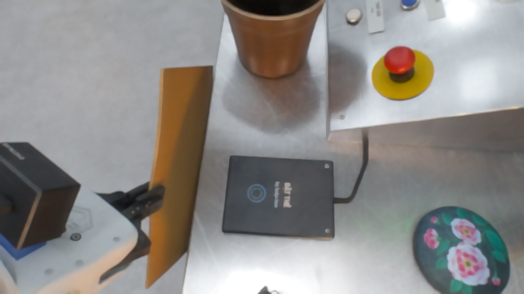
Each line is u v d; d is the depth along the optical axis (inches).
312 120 21.16
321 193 18.57
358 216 18.64
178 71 15.85
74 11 72.33
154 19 71.11
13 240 8.71
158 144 14.76
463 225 17.13
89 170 57.17
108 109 62.10
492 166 19.77
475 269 16.21
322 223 17.89
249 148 20.41
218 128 20.99
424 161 19.95
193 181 19.70
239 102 21.75
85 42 68.74
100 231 11.70
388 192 19.19
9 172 8.79
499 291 16.07
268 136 20.73
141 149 58.70
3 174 8.88
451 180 19.44
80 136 59.86
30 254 10.22
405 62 17.15
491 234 17.02
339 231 18.32
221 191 19.31
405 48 17.44
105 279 11.74
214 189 19.37
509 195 19.03
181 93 16.53
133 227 12.33
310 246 18.01
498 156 20.03
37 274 9.85
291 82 22.34
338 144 20.46
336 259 17.71
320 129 20.89
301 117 21.25
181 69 16.19
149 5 72.80
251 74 22.64
